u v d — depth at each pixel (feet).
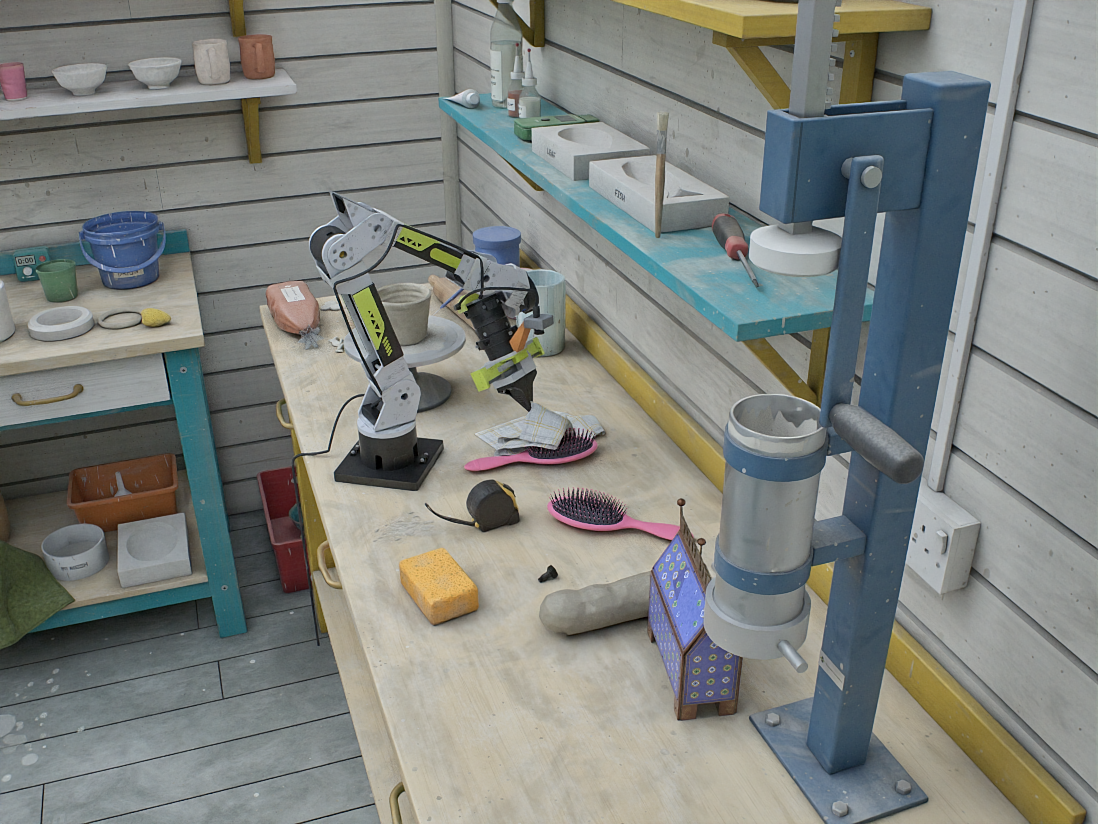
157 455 9.522
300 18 8.634
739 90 4.731
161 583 8.428
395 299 6.300
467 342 7.133
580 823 3.586
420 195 9.667
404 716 4.042
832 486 4.550
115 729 7.886
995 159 3.263
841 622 3.482
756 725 3.960
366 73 9.016
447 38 9.116
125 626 8.962
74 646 8.726
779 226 2.752
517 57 6.548
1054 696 3.443
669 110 5.427
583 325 6.994
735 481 3.025
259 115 8.865
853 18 3.366
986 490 3.610
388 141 9.344
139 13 8.199
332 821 7.138
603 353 6.728
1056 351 3.199
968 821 3.568
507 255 7.717
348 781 7.455
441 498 5.415
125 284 8.296
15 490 9.566
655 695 4.139
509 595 4.706
